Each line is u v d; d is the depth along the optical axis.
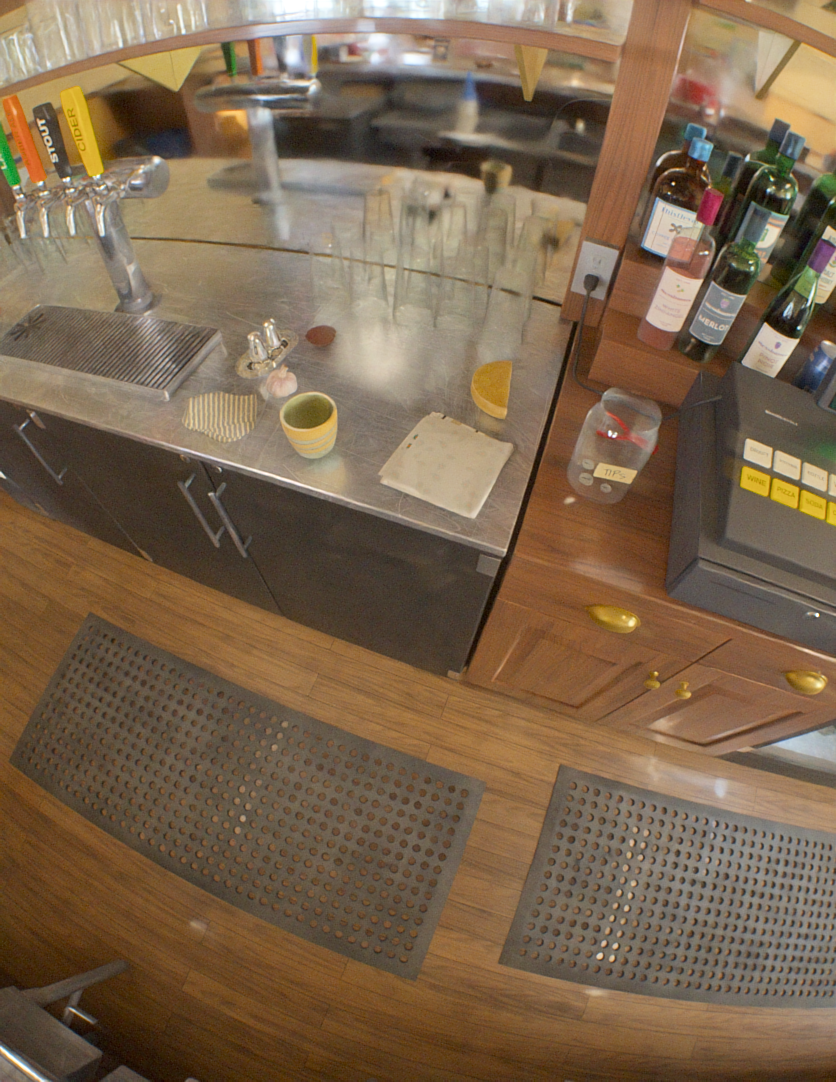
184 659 1.562
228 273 1.106
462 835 1.324
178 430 0.841
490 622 1.043
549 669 1.159
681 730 1.225
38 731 1.390
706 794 1.378
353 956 1.147
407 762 1.425
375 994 1.097
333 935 1.169
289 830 1.311
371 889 1.248
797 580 0.599
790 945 1.098
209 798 1.351
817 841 1.262
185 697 1.488
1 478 1.575
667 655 0.893
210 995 1.060
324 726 1.473
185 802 1.339
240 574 1.358
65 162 0.642
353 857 1.282
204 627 1.620
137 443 0.916
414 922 1.196
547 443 0.843
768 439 0.629
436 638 1.222
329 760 1.418
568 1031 1.037
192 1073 0.924
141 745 1.403
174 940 1.131
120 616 1.625
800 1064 0.876
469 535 0.747
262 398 0.881
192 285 1.083
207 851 1.263
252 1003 1.060
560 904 1.220
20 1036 0.514
